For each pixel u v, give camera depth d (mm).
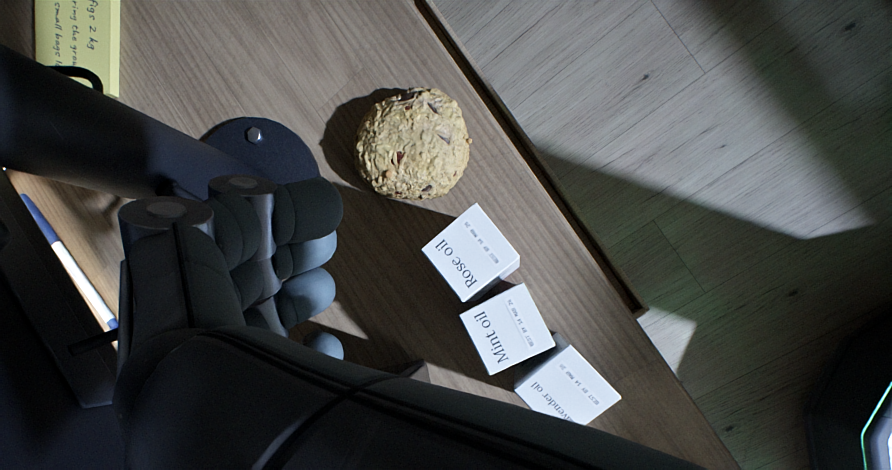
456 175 303
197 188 271
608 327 300
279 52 340
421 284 332
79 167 204
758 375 1045
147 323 64
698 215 1038
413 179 300
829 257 979
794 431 1039
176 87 369
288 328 164
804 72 951
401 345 343
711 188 1024
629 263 1091
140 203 90
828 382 938
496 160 306
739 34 974
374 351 350
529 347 236
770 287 1016
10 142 175
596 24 1047
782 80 963
